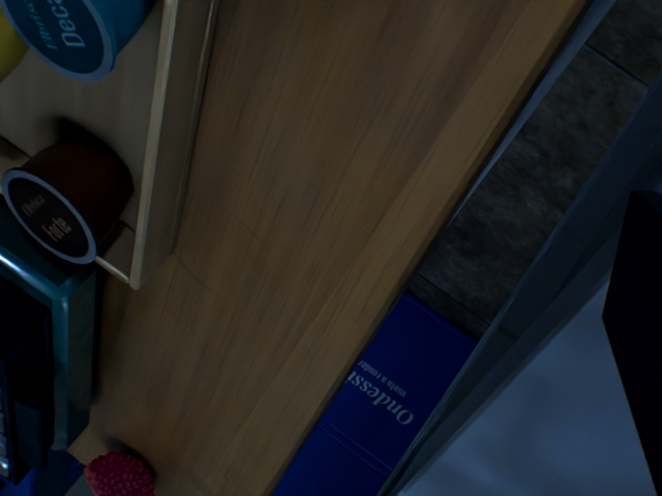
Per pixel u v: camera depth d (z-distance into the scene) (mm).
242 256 391
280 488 1818
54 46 308
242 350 438
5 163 413
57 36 304
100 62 301
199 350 458
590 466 331
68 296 428
